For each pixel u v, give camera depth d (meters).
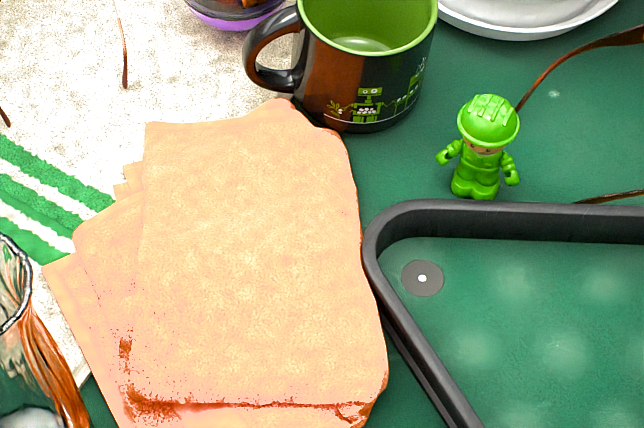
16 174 0.831
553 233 0.804
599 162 0.850
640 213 0.787
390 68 0.793
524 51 0.906
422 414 0.741
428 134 0.861
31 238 0.802
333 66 0.796
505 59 0.902
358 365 0.712
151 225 0.761
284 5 0.922
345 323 0.728
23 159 0.838
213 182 0.792
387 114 0.837
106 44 0.898
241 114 0.863
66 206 0.817
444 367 0.723
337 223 0.782
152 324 0.719
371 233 0.775
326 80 0.811
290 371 0.716
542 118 0.871
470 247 0.809
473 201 0.790
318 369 0.713
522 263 0.802
